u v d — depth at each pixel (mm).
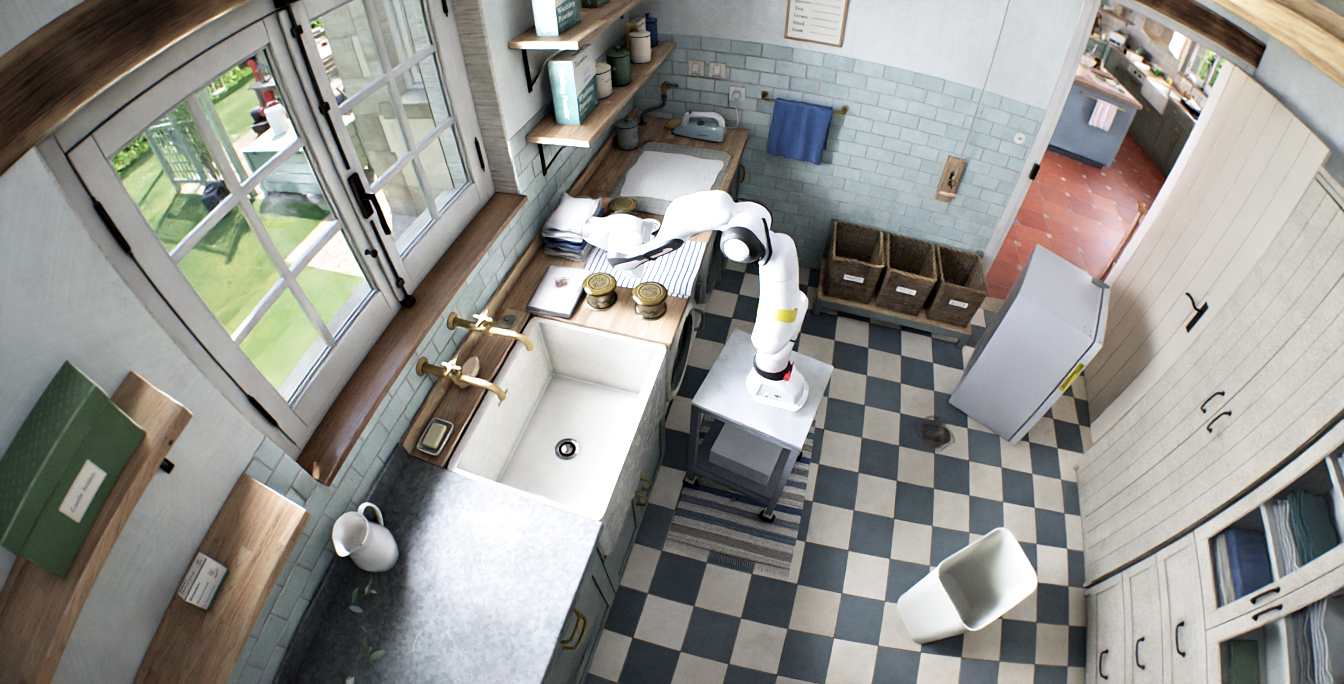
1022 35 1752
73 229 462
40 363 437
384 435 1373
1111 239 3530
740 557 2133
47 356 449
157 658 613
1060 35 1664
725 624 1955
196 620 677
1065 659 1661
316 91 939
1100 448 2026
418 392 1503
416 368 1465
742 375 1864
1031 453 2346
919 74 2103
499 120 1604
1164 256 1931
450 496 1393
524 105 1697
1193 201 1685
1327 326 734
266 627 962
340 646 1102
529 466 1799
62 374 449
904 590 1984
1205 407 1321
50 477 369
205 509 796
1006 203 2419
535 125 1801
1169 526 1379
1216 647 913
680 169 2376
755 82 2433
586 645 1663
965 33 1866
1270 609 727
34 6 274
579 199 2025
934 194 2559
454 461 1481
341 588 1206
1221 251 1448
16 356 393
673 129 2593
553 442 1858
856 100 2327
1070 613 1791
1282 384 923
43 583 364
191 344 810
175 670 607
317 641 1104
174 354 699
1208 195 1557
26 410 415
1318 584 586
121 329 583
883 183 2628
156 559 671
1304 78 885
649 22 2203
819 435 2499
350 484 1254
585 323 1790
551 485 1752
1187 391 1448
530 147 1814
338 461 1159
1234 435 1130
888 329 2917
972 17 1796
